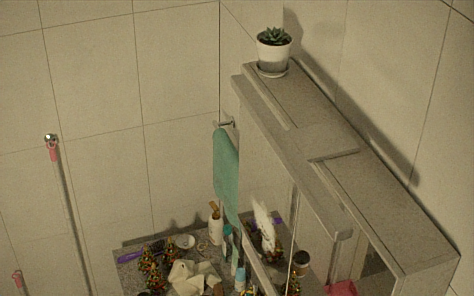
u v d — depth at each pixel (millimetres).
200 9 1914
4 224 2163
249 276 2192
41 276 2393
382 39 1036
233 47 1883
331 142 1150
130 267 2231
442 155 934
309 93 1316
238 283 2114
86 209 2260
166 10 1873
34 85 1863
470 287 919
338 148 1135
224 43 1967
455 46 842
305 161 1069
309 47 1341
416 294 950
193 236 2341
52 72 1860
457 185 909
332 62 1247
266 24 1567
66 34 1798
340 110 1259
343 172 1098
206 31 1973
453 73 862
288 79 1363
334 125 1196
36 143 1999
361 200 1036
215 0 1913
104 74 1934
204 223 2539
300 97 1302
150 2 1836
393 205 1026
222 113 2169
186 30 1944
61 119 1978
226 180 1958
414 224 988
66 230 2289
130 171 2224
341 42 1188
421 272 909
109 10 1802
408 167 1042
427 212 1009
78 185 2176
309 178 1031
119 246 2445
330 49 1242
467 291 929
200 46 2001
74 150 2075
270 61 1334
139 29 1880
